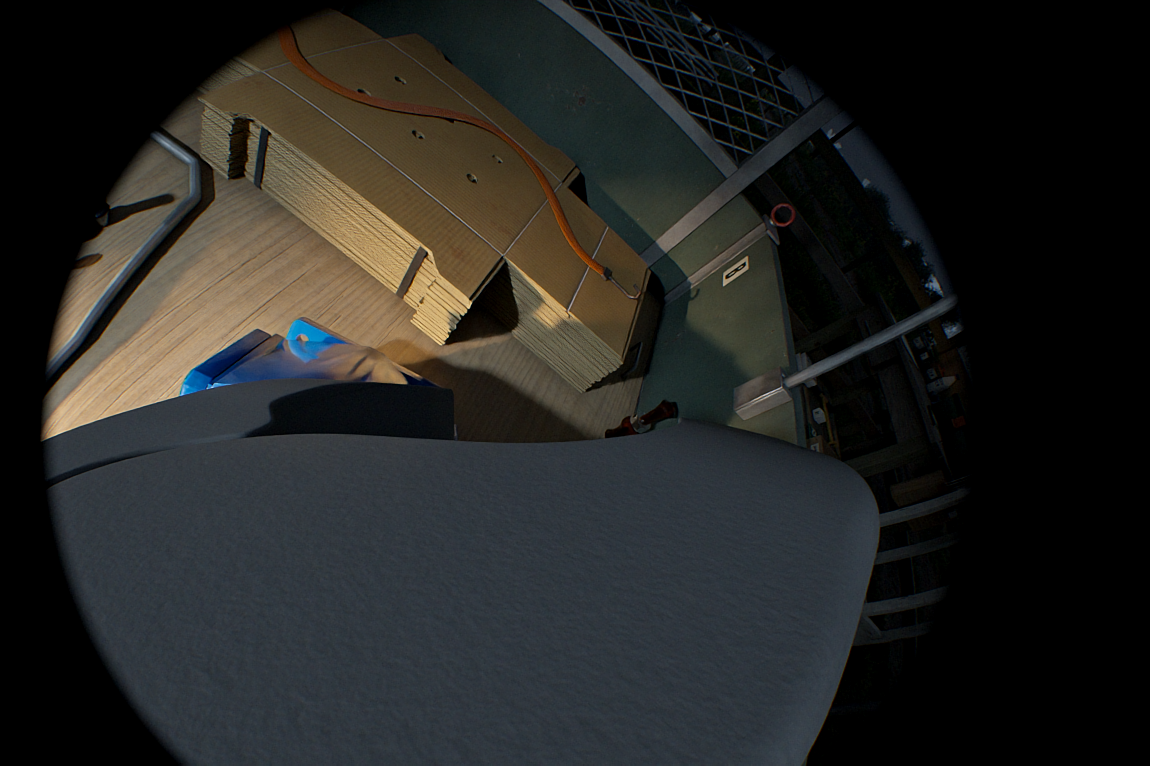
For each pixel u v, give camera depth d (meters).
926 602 1.150
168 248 0.438
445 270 0.518
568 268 0.674
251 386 0.062
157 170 0.456
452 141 0.640
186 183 0.476
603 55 0.700
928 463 1.452
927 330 10.940
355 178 0.494
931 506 1.319
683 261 0.953
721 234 0.873
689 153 0.778
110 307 0.381
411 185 0.545
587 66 0.725
